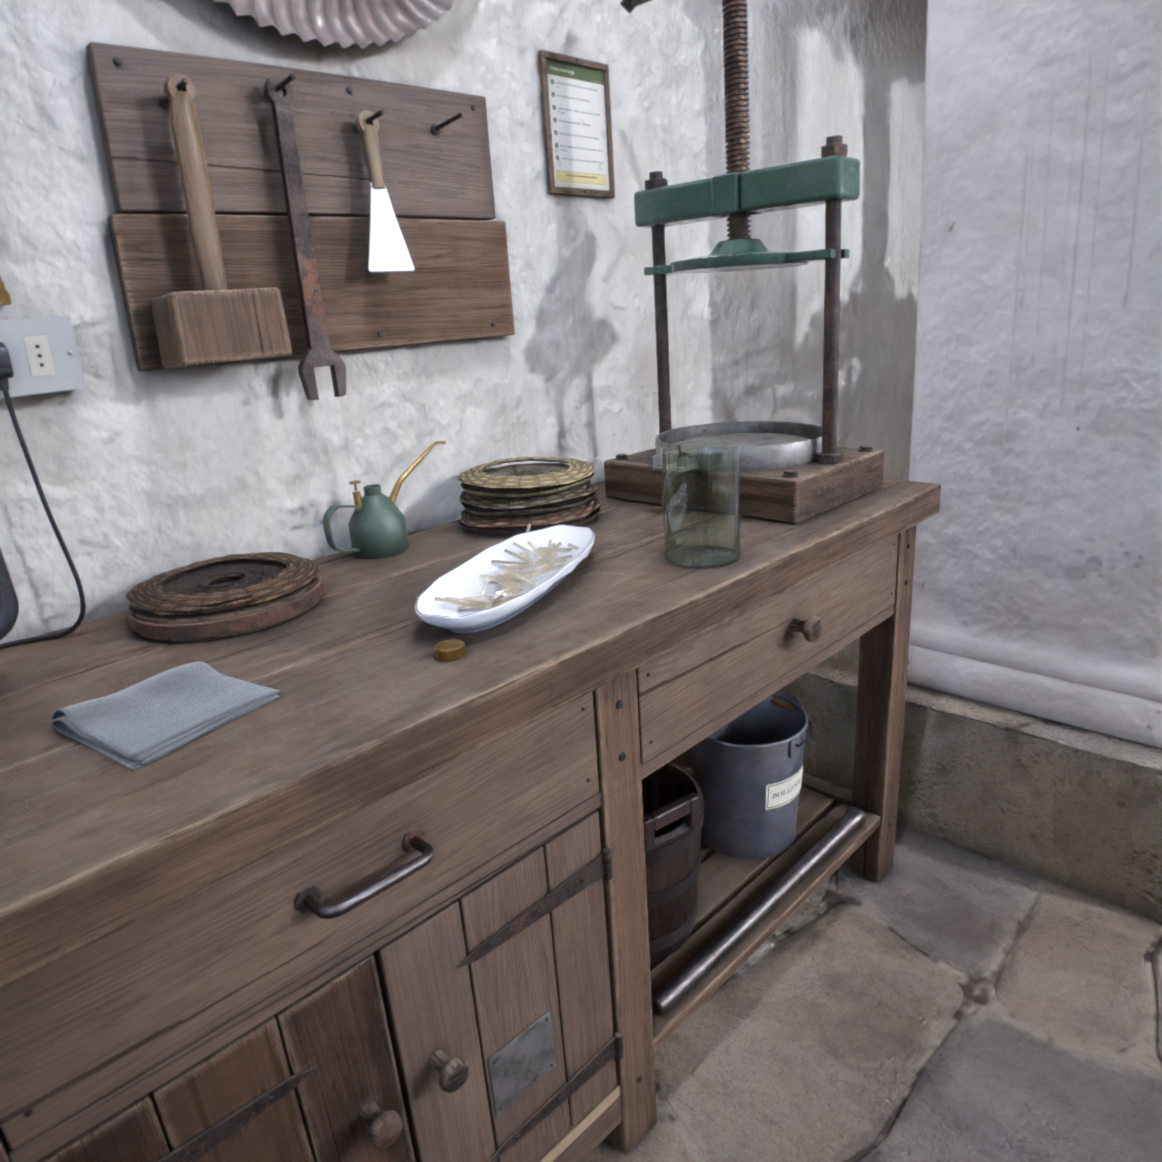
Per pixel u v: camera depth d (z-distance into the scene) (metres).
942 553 1.766
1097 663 1.590
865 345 2.419
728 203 1.307
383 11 1.161
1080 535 1.564
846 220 2.223
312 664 0.856
